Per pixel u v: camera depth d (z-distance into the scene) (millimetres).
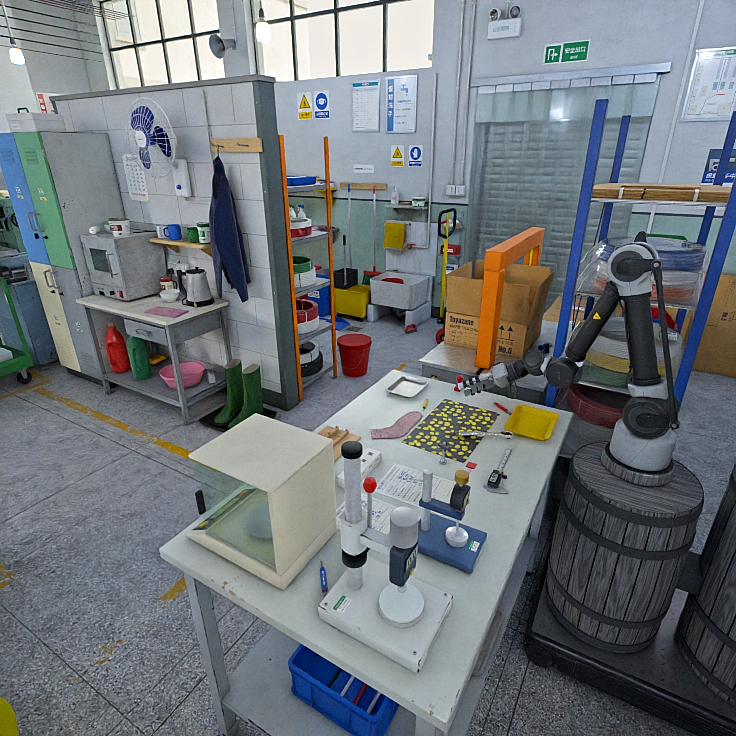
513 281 2524
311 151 5204
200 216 3064
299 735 1291
